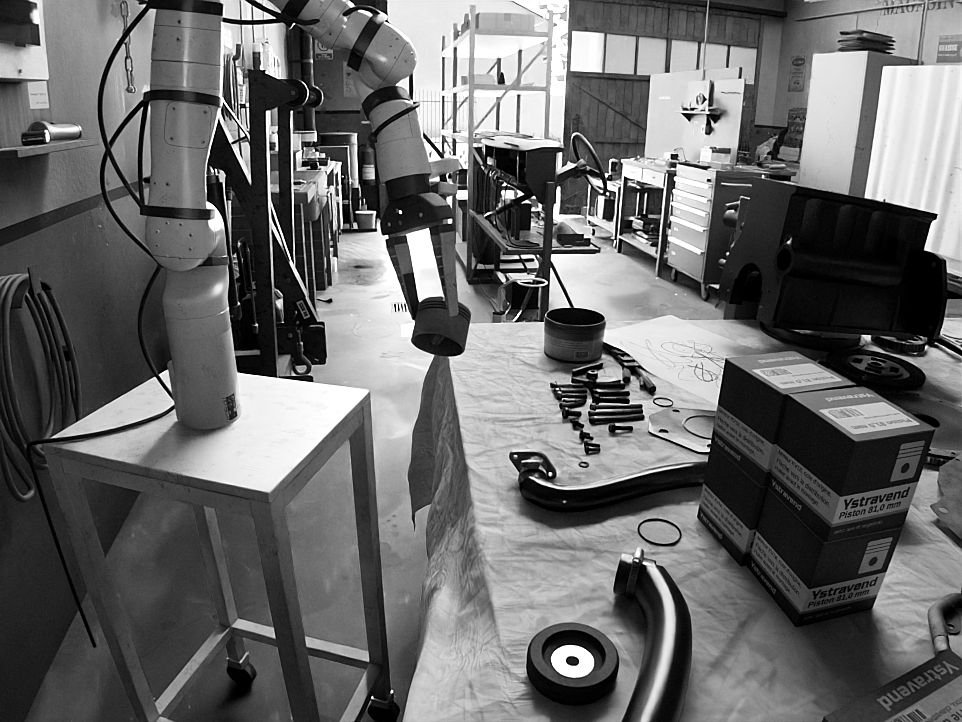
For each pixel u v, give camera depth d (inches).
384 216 36.81
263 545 31.75
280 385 42.15
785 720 20.11
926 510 31.74
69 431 35.08
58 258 63.86
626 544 29.72
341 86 279.14
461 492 37.81
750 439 27.04
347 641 62.02
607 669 21.51
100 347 74.44
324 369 128.19
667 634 22.06
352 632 63.21
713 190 168.90
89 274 71.76
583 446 38.58
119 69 79.67
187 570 70.59
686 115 222.16
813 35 276.69
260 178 80.24
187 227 31.40
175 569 70.58
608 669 21.51
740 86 188.45
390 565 73.37
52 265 62.49
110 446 33.73
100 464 32.82
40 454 52.58
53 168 62.41
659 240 202.27
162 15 27.78
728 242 174.98
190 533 77.11
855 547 23.21
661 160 206.16
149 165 92.90
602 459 37.16
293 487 32.84
